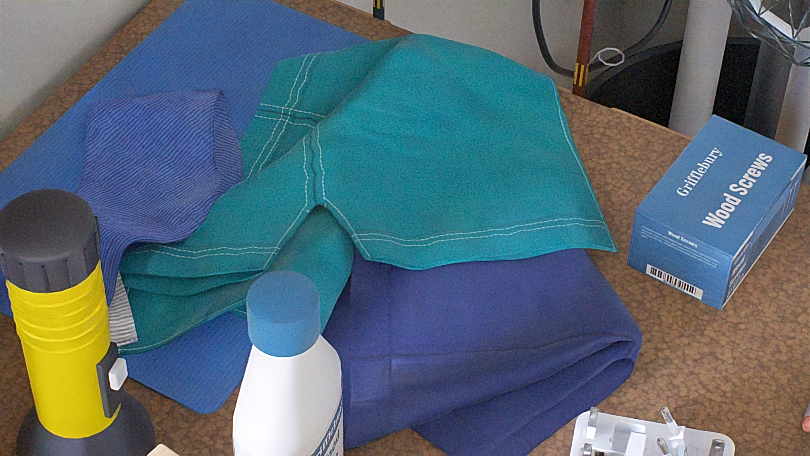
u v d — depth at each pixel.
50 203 0.758
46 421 0.832
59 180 1.020
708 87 1.971
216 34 1.113
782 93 1.925
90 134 1.034
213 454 0.890
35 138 1.048
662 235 0.952
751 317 0.960
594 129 1.062
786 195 0.975
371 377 0.909
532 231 0.984
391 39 1.084
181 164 1.019
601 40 2.185
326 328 0.943
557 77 2.078
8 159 1.035
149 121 1.034
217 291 0.952
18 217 0.752
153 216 0.984
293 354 0.737
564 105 1.077
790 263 0.989
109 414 0.829
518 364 0.914
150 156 1.025
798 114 1.032
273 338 0.730
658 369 0.934
